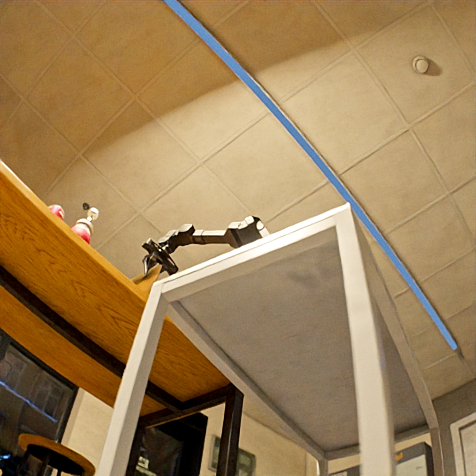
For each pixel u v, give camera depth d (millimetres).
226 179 2804
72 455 1231
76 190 2948
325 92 2403
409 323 3446
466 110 2334
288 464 4493
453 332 3492
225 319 1010
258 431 4460
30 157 2813
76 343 1200
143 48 2326
